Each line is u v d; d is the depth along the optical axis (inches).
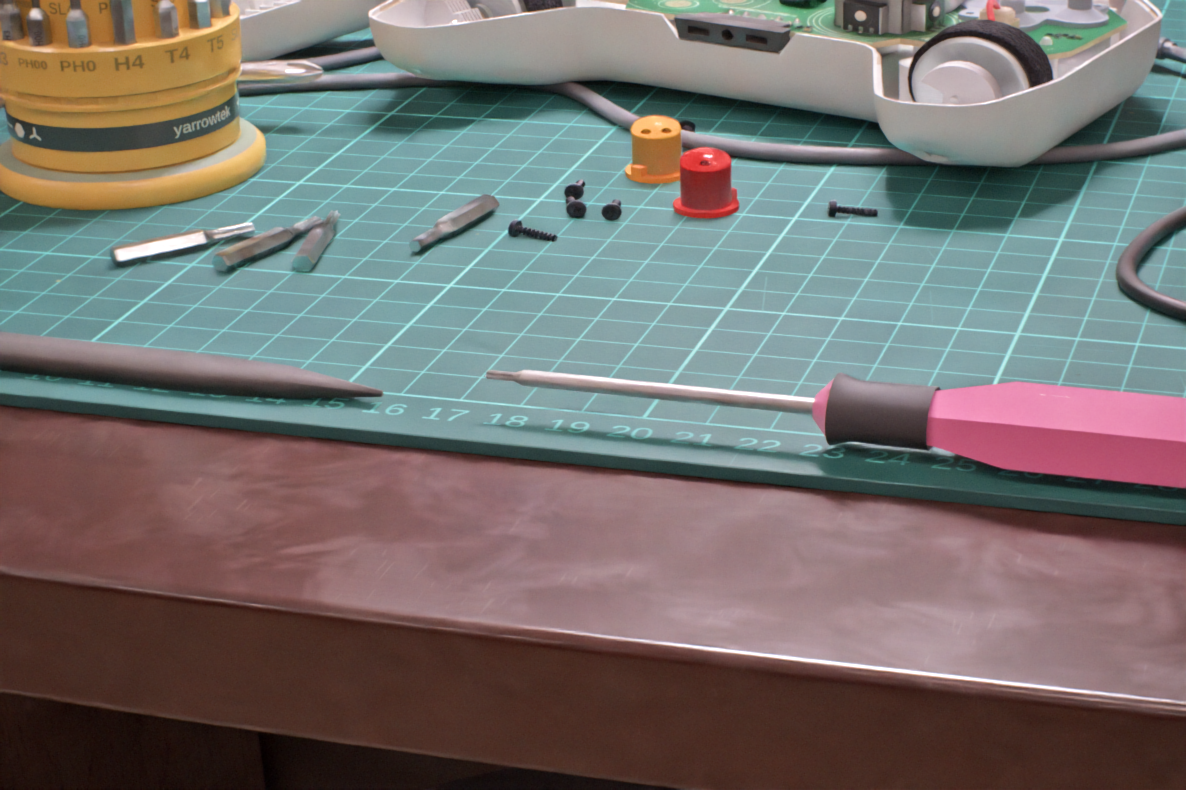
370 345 17.41
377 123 22.04
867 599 14.11
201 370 16.71
